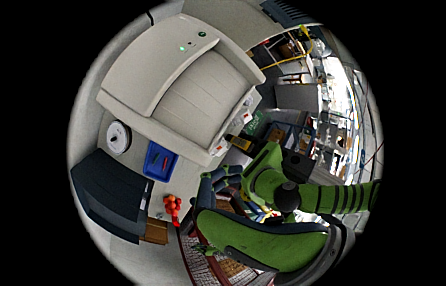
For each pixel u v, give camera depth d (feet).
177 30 0.185
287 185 0.861
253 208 5.811
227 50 0.460
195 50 0.340
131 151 0.763
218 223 0.167
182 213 1.434
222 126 0.775
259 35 0.394
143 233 0.583
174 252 1.611
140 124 0.384
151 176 0.927
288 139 3.708
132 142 0.745
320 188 0.569
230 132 1.329
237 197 6.073
